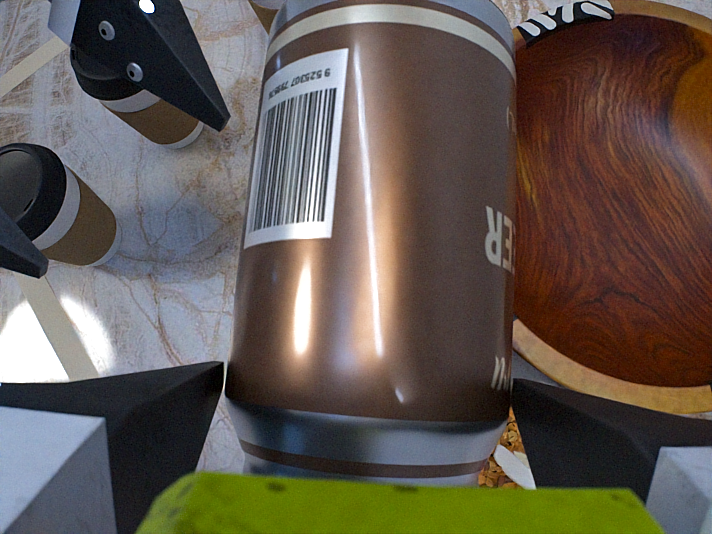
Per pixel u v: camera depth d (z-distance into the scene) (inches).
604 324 12.84
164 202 15.92
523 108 13.67
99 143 16.67
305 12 4.72
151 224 15.79
